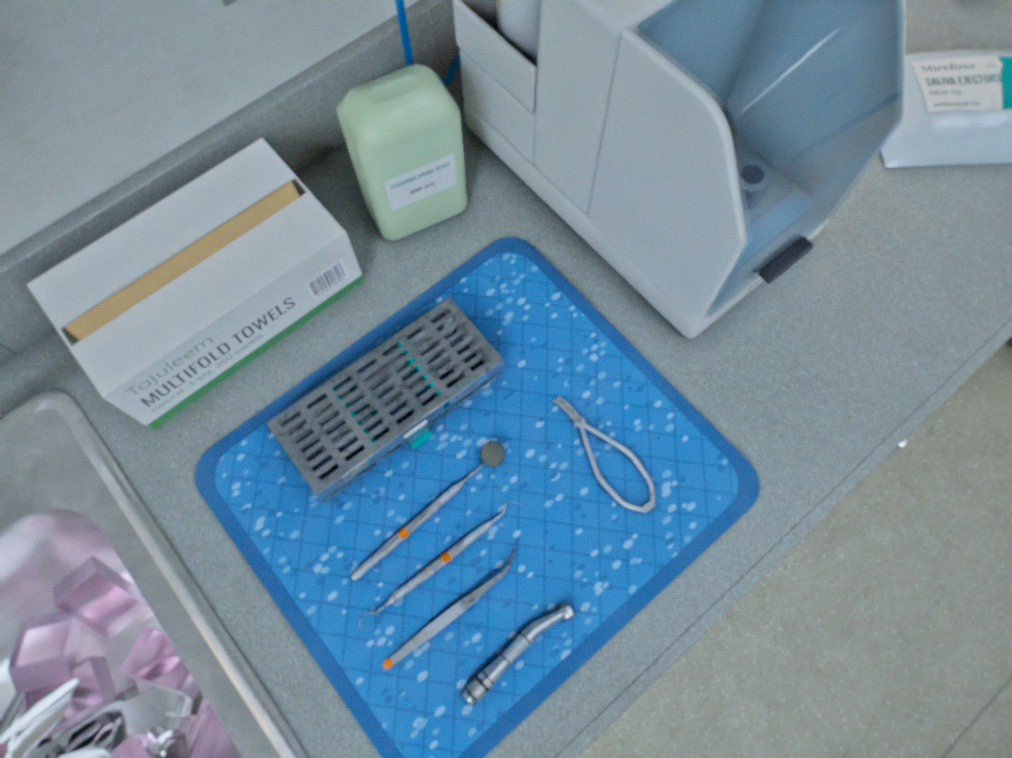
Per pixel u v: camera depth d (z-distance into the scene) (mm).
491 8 671
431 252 737
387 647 593
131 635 792
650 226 609
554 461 649
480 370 647
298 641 600
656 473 644
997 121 740
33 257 631
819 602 1472
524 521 629
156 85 609
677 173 534
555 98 603
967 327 697
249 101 686
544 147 671
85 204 644
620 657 592
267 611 609
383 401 637
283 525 631
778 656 1435
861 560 1502
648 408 666
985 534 1518
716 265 568
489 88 685
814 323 701
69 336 623
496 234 744
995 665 1424
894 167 768
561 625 597
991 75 753
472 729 569
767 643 1444
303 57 690
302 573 616
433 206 713
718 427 663
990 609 1462
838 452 653
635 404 668
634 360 684
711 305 654
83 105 579
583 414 665
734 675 1423
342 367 686
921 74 758
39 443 665
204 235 643
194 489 649
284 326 688
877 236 737
